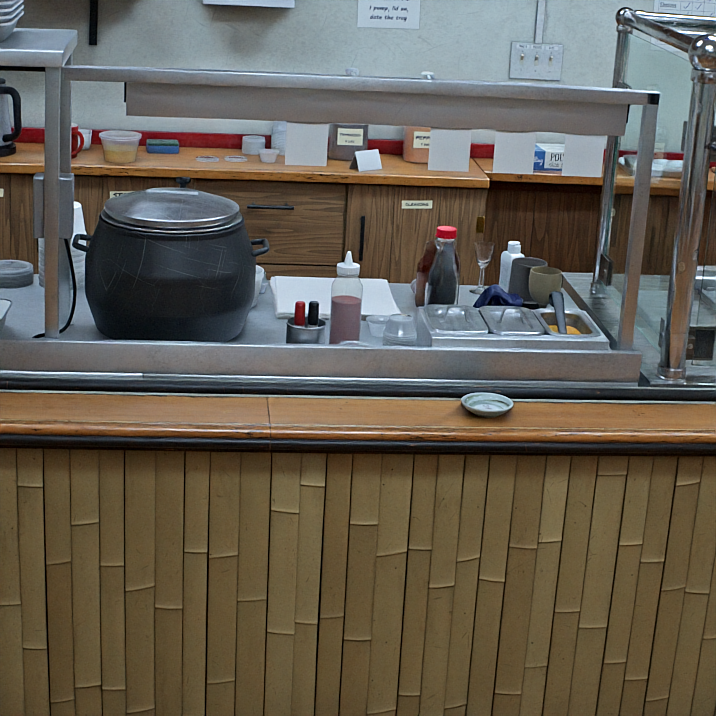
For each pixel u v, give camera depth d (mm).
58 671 2836
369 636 2902
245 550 2810
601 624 2963
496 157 2854
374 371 2897
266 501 2786
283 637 2877
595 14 4754
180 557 2799
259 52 4648
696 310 3493
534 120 2838
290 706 2929
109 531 2762
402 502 2823
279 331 3134
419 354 2899
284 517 2800
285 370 2872
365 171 4514
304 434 2710
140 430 2667
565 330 3083
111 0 4536
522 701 2996
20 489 2714
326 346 2873
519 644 2952
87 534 2757
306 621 2871
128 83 2713
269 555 2823
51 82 2668
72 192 2764
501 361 2927
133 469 2731
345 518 2818
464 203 4565
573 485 2861
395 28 4683
